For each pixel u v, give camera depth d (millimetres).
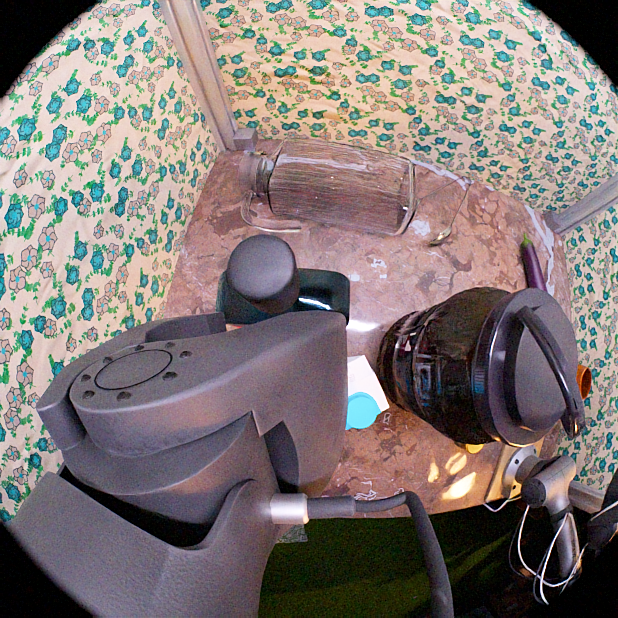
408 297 373
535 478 214
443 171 417
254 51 214
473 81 191
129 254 261
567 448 270
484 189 412
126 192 222
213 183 411
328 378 86
